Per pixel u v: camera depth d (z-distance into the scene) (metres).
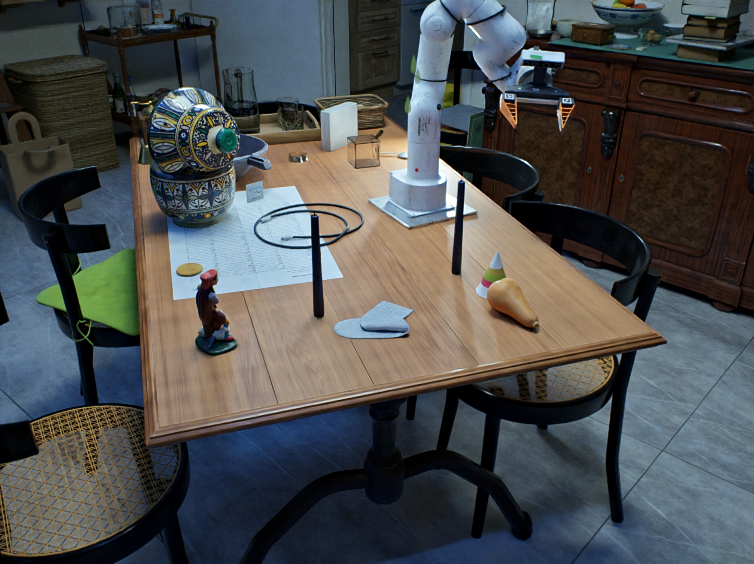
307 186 1.963
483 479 1.679
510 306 1.316
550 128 3.095
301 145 2.291
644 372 2.483
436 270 1.519
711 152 2.676
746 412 2.290
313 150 2.245
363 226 1.723
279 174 2.048
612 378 1.683
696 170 2.738
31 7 4.099
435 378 1.180
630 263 1.686
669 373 2.478
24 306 2.875
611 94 2.833
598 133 2.948
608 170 2.959
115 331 1.868
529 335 1.293
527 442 2.160
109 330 1.869
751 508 1.928
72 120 4.047
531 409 1.598
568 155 3.083
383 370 1.195
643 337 1.292
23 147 3.649
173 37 4.281
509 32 1.565
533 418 1.610
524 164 2.128
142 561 1.768
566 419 1.619
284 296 1.418
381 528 1.863
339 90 4.635
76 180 2.059
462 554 1.790
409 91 6.084
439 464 1.609
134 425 1.547
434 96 1.694
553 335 1.293
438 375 1.184
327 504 1.937
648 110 2.763
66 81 3.945
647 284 1.537
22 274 3.120
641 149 2.855
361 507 1.927
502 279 1.344
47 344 2.630
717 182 2.701
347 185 1.970
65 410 1.574
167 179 1.616
